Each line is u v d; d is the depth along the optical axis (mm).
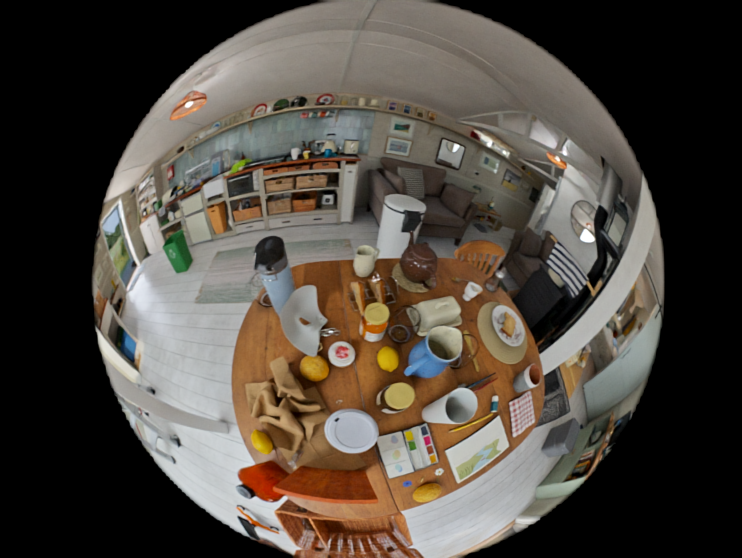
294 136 1638
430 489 182
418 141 2077
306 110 1313
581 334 374
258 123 1244
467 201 1915
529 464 399
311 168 1713
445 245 2378
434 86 953
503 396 405
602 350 915
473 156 2320
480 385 439
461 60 330
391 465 257
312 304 510
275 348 439
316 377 391
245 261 1614
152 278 973
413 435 325
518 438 273
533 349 542
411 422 358
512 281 2134
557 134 523
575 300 705
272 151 1687
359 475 207
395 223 1427
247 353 402
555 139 705
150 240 1019
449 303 571
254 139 1415
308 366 396
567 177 1134
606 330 1028
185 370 655
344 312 565
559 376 582
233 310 1215
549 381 642
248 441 219
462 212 2021
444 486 197
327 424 233
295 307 463
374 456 281
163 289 999
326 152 1581
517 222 3702
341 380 419
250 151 1530
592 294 340
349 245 2022
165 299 942
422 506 365
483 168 2513
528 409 347
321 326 497
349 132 1820
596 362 1002
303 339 453
